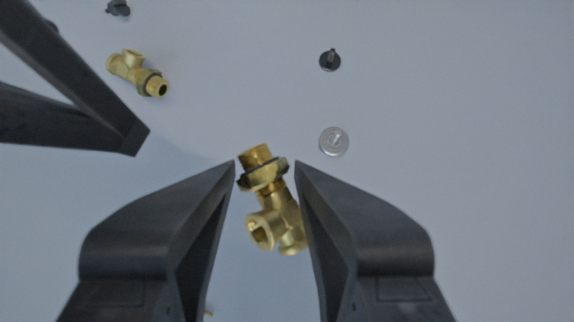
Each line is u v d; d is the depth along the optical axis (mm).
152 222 76
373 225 78
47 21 83
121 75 246
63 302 220
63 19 274
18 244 229
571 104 263
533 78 268
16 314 218
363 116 257
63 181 240
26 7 63
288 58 269
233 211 237
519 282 229
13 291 221
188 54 268
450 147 252
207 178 112
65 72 74
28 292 221
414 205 241
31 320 217
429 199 242
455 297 226
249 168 134
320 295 106
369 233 74
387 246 73
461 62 271
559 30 280
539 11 284
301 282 226
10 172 241
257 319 220
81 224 233
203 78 263
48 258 227
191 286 100
